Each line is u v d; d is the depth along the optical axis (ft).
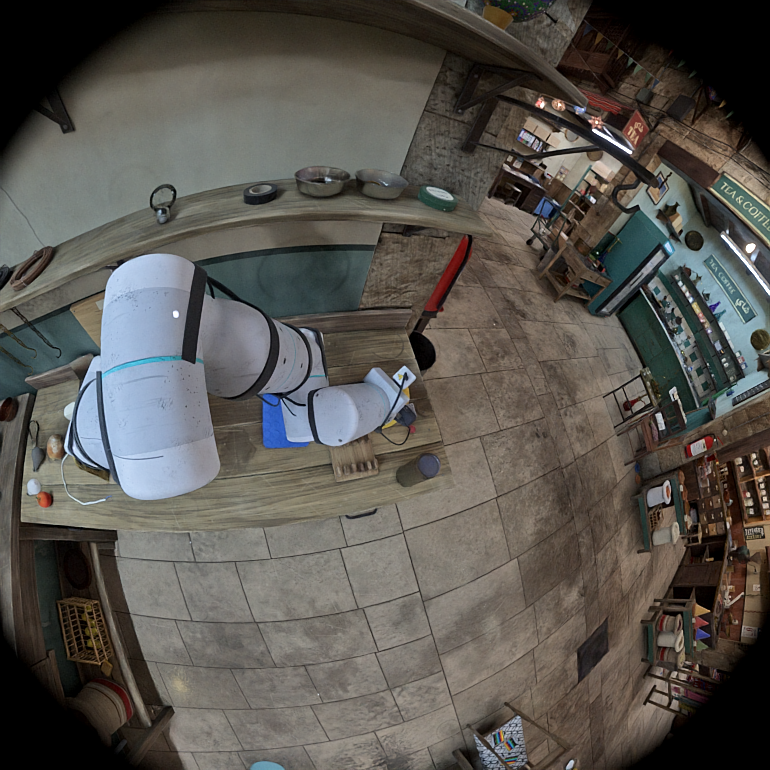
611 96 3.368
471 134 1.234
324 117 1.020
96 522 1.481
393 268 2.536
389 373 3.096
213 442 0.623
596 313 10.479
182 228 1.008
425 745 2.343
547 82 0.488
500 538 5.350
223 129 0.856
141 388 0.429
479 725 2.717
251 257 1.940
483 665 3.757
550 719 2.664
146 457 0.425
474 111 1.057
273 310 2.617
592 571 5.309
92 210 0.777
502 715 2.880
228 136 0.919
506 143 1.309
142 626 2.466
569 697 3.058
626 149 5.992
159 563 3.380
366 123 1.125
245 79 0.601
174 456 0.473
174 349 0.502
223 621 3.286
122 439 0.402
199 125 0.751
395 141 1.295
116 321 0.396
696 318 7.476
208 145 0.912
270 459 2.415
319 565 4.391
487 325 8.013
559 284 9.698
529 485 6.082
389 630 4.016
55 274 0.674
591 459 6.980
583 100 0.497
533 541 5.456
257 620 3.528
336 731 2.384
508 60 0.452
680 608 3.438
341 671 3.336
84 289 1.237
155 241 0.961
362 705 2.912
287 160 1.260
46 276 0.645
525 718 2.287
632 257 7.441
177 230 0.996
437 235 2.239
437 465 2.193
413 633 4.053
